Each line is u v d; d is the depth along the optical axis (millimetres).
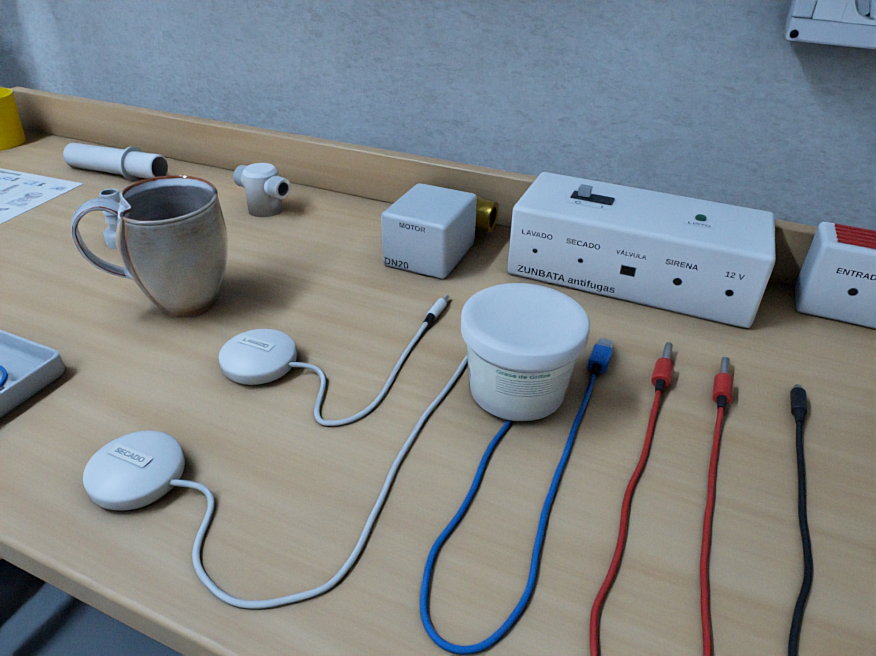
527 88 710
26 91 928
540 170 754
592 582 357
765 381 505
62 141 926
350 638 328
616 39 647
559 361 416
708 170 678
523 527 387
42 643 1210
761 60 605
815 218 659
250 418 460
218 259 540
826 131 614
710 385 500
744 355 533
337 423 453
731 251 532
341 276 626
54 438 439
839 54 578
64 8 916
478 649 321
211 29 835
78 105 895
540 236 596
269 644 324
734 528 389
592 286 602
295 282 615
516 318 444
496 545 376
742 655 324
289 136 782
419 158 728
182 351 523
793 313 587
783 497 409
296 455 431
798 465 428
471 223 654
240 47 831
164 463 398
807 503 405
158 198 560
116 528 380
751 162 656
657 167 698
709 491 408
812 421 468
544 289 474
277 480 413
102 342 530
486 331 431
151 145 878
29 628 1234
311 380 496
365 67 775
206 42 848
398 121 796
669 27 622
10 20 971
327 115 833
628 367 517
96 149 812
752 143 647
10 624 1239
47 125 943
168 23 857
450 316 572
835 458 438
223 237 541
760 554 374
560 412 471
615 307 590
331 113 829
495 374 432
